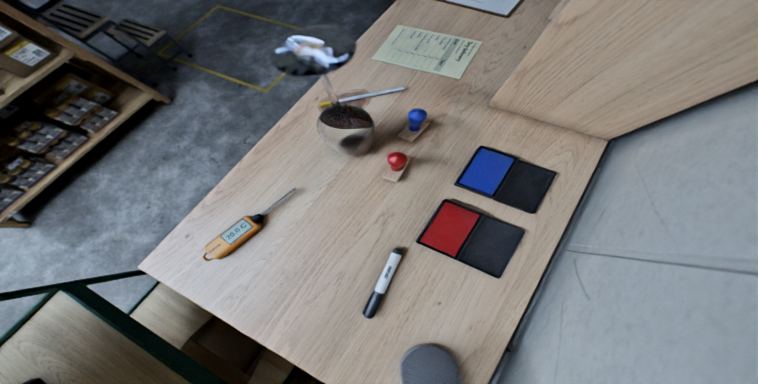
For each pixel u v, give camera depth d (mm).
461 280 349
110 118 1486
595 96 334
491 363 312
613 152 409
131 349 667
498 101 425
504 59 481
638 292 236
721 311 177
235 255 385
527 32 501
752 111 248
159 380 636
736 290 177
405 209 391
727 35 218
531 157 406
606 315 249
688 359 177
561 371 254
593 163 394
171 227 1363
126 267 1302
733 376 154
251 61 1766
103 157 1565
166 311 1063
